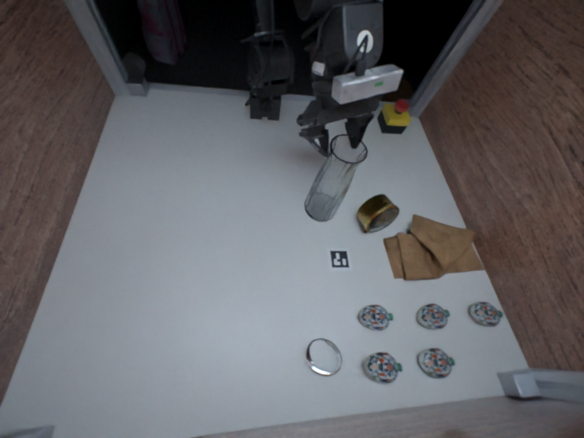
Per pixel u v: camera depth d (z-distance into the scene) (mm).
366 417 401
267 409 407
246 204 576
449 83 691
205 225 538
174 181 576
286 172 636
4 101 373
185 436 378
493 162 568
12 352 383
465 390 463
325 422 393
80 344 412
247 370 428
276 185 613
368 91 322
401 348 480
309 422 399
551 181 461
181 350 427
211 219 546
